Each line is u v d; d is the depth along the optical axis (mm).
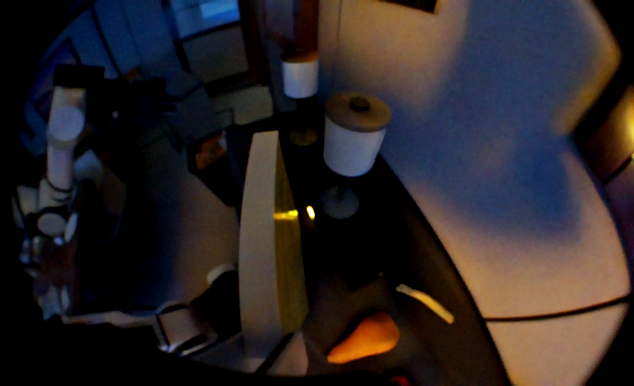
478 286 246
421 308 265
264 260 89
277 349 53
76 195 366
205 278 944
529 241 147
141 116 224
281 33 705
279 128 470
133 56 1010
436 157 283
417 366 202
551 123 94
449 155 255
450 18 144
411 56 238
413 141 322
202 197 1268
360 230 338
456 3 122
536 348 101
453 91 203
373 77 350
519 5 59
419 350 220
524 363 112
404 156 363
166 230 1073
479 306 245
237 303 750
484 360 184
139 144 1579
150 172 1355
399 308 267
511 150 154
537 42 68
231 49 1738
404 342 231
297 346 62
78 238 274
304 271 298
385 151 420
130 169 1090
